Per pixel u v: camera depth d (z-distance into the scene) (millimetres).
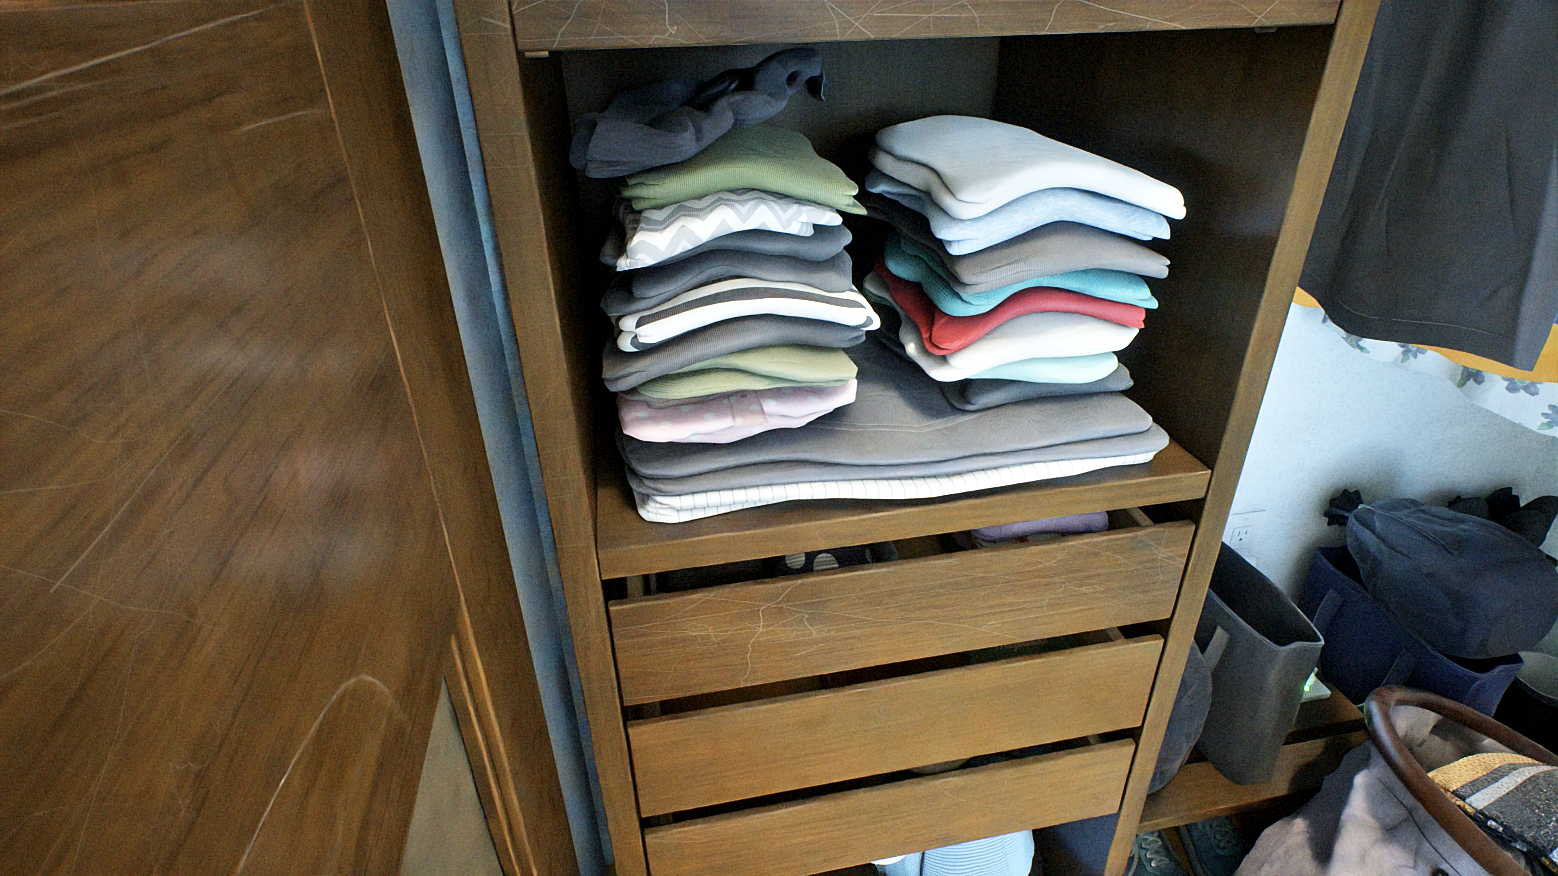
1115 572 645
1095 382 637
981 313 595
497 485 794
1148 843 1314
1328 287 615
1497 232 495
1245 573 1115
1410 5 526
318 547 234
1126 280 587
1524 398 880
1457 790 841
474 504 441
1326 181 516
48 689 127
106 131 158
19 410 128
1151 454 611
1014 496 591
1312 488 1283
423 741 310
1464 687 1065
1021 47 828
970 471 592
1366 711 875
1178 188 619
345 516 257
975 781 736
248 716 186
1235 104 553
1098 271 586
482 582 439
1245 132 547
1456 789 842
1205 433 619
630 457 580
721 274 543
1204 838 1340
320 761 220
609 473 627
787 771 680
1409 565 1078
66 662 132
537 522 1032
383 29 364
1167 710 740
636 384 527
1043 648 771
